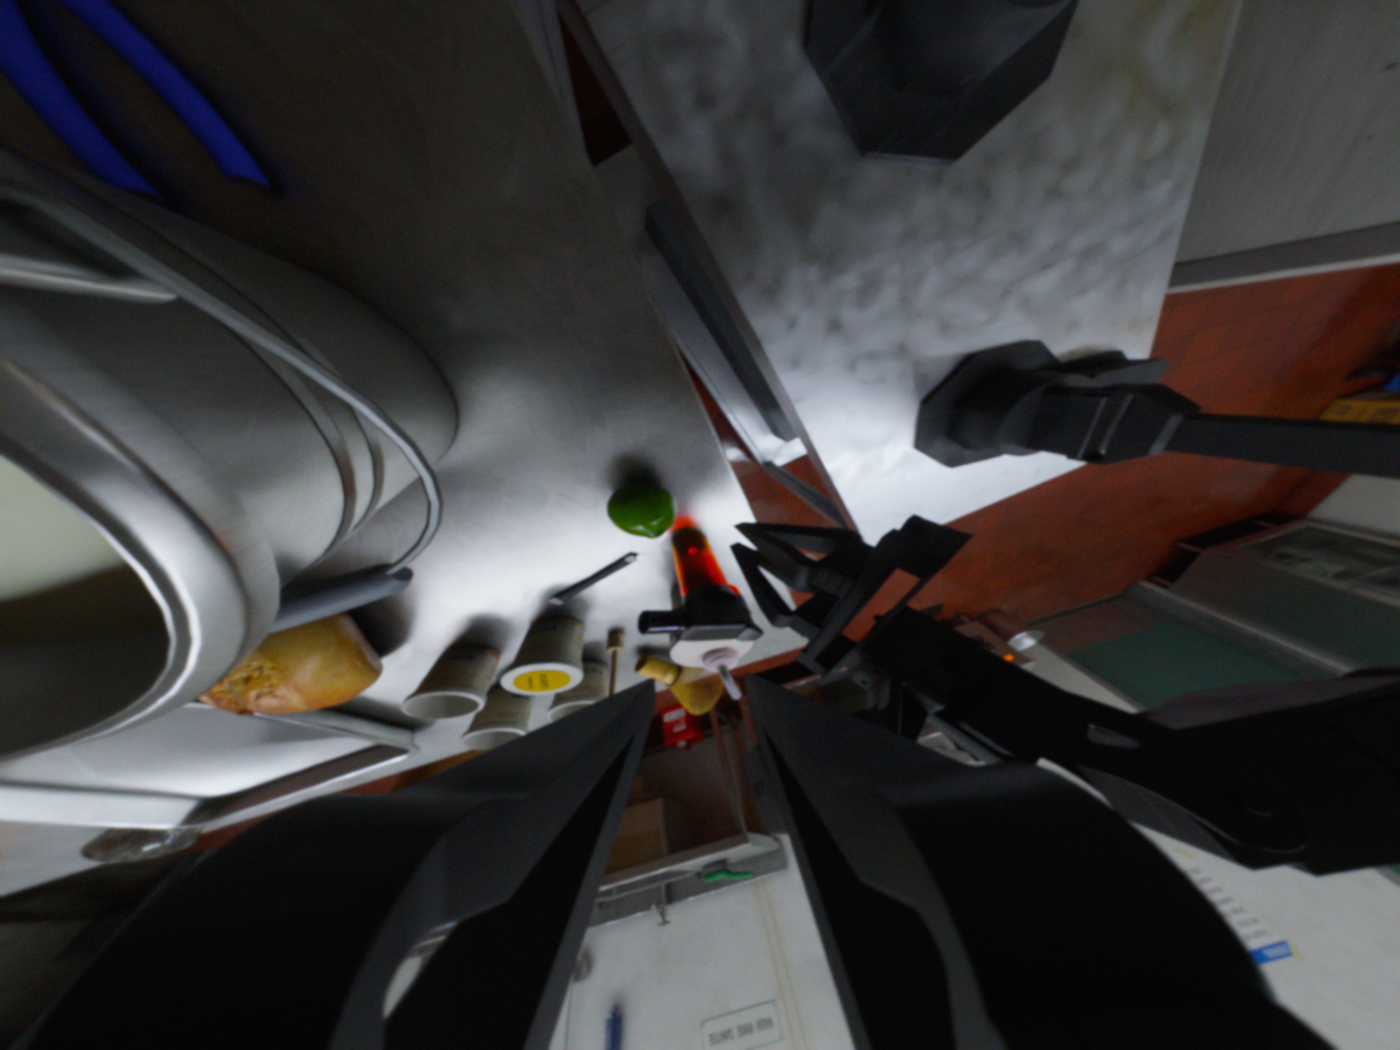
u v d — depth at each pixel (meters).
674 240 0.613
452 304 0.183
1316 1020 1.087
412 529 0.262
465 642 0.355
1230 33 0.273
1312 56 0.393
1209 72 0.286
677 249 0.621
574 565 0.316
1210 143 0.477
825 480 0.530
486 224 0.166
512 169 0.157
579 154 0.158
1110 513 1.863
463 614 0.329
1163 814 0.107
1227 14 0.266
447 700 0.345
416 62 0.134
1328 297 1.237
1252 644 2.039
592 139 0.669
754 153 0.265
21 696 0.098
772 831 0.103
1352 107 0.388
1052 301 0.384
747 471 1.234
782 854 1.751
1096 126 0.294
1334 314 1.291
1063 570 2.177
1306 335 1.330
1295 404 1.580
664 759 2.360
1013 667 0.138
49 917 2.603
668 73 0.232
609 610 0.367
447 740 0.477
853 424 0.436
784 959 1.481
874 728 0.056
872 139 0.266
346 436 0.113
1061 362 0.437
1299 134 0.421
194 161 0.139
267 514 0.086
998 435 0.396
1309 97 0.406
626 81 0.231
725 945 1.561
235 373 0.081
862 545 0.178
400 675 0.369
